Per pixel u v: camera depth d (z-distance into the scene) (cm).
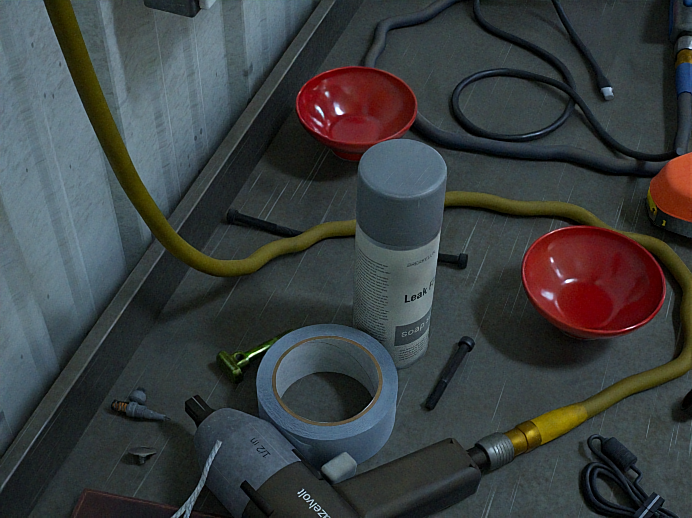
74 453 80.8
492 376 86.3
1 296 77.1
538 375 86.4
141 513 76.1
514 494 78.9
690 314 89.2
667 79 113.5
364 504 72.9
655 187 96.4
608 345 88.7
